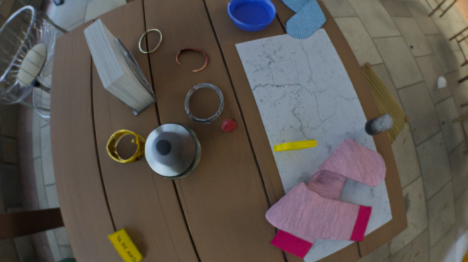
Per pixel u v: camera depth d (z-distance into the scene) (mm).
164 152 267
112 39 308
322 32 422
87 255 310
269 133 370
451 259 792
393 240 880
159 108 380
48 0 1309
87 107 381
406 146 1008
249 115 378
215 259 321
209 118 363
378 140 369
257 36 416
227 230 333
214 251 324
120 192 344
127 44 414
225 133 371
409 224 897
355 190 347
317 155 362
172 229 332
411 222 899
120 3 1227
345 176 332
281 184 352
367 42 1163
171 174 291
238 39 414
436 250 832
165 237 328
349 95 389
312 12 423
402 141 1015
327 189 336
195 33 418
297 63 402
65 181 344
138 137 348
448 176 955
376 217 333
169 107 381
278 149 332
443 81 1044
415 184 953
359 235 319
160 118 377
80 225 325
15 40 1002
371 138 369
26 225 478
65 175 347
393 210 336
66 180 345
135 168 355
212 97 385
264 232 333
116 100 384
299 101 384
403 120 671
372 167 349
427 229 878
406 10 1281
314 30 418
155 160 289
